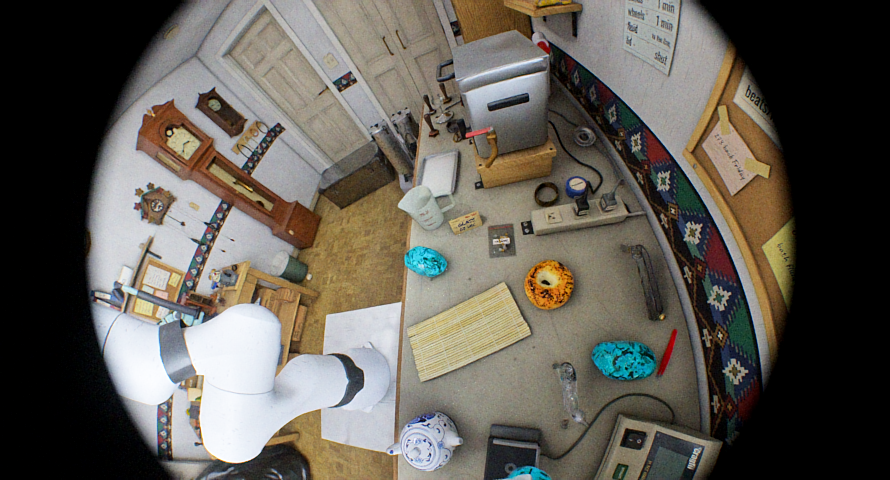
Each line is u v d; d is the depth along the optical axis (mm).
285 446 1161
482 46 360
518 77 300
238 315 230
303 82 1699
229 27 946
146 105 713
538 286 361
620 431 207
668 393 216
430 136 767
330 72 1579
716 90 112
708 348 190
